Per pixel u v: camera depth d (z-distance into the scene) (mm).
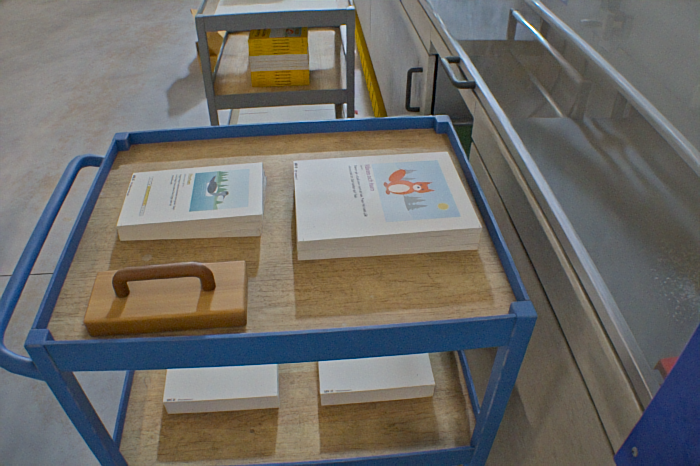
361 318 692
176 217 788
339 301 714
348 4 1813
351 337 653
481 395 1277
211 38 3109
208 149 991
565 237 809
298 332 642
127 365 651
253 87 1948
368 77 2987
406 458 862
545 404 895
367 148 995
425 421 932
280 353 660
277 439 903
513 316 662
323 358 674
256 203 814
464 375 1001
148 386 975
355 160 896
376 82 2869
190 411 934
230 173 873
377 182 850
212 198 823
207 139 1018
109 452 782
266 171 937
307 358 671
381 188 838
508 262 741
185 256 775
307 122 1018
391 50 2330
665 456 543
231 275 705
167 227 787
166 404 914
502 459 1128
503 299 717
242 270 712
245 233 806
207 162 959
